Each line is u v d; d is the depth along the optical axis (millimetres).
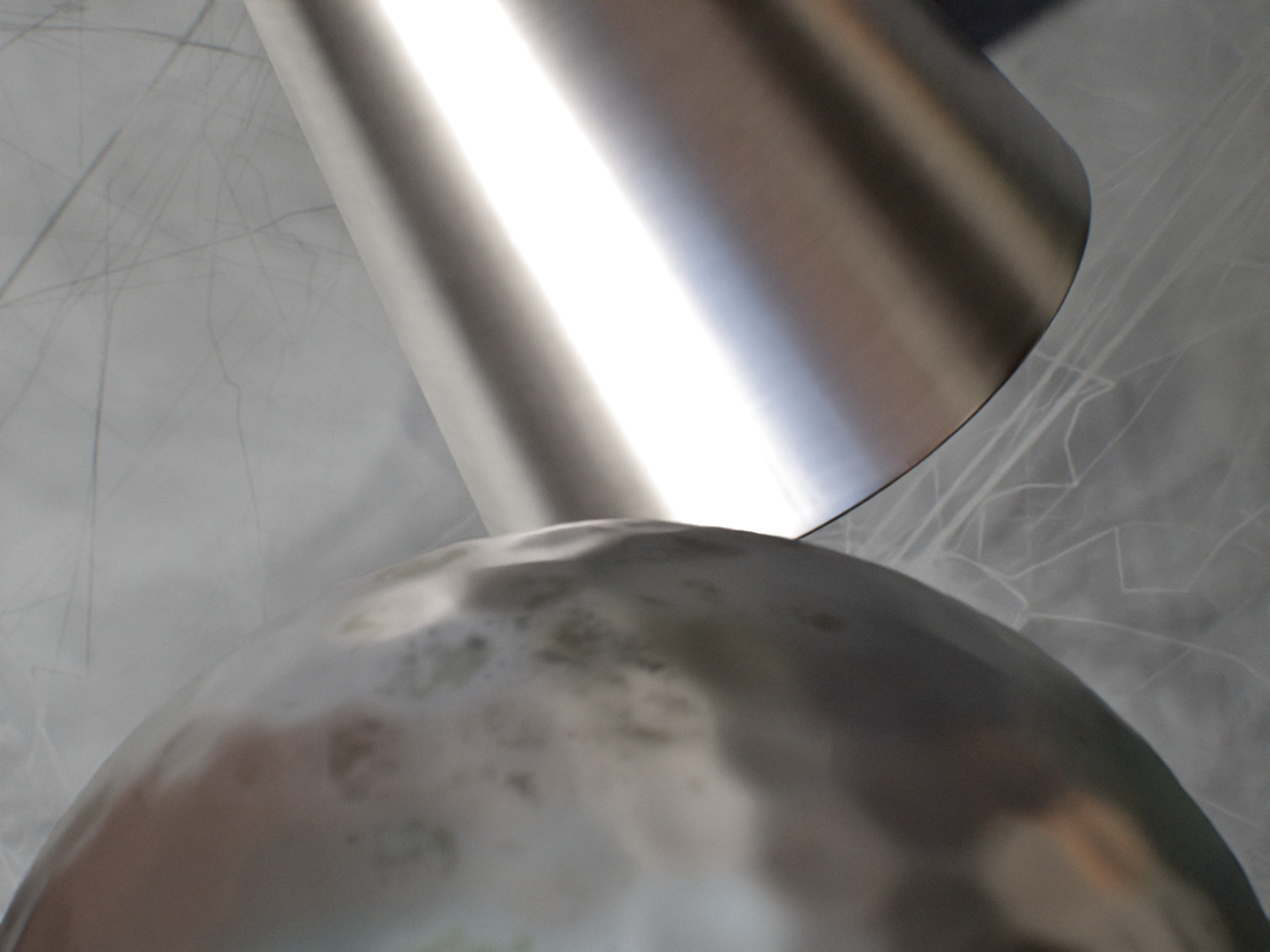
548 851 78
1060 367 242
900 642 85
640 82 178
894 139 185
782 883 77
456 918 77
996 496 246
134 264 219
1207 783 266
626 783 79
